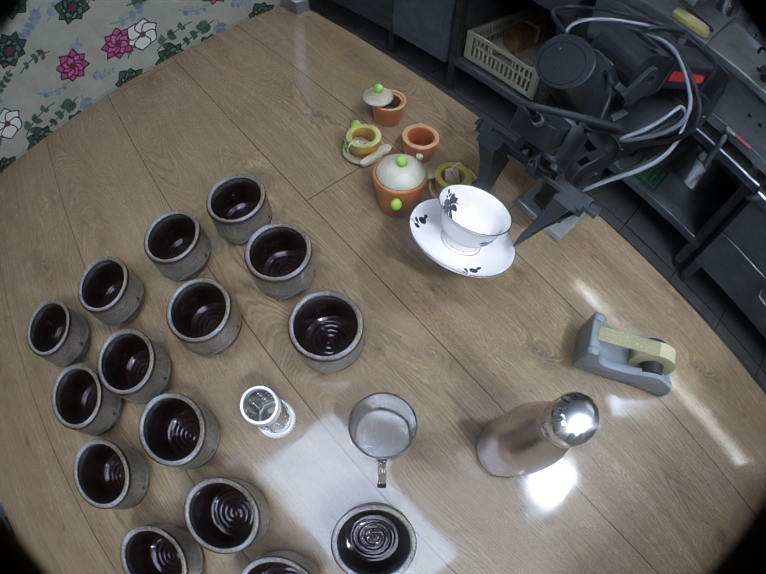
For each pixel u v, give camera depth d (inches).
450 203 18.92
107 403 17.35
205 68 32.24
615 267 23.33
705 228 52.34
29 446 17.84
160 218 21.43
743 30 40.09
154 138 28.34
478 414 19.62
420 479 18.22
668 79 16.32
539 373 20.50
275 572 15.60
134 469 15.94
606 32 14.96
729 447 17.86
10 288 22.52
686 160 57.43
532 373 20.51
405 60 84.39
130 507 15.94
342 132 28.05
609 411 19.43
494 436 15.76
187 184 26.14
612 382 20.14
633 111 20.26
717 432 18.36
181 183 26.19
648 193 58.52
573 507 17.27
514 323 21.78
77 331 19.21
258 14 36.31
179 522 16.87
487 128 18.21
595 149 19.63
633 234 64.31
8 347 20.56
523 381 20.33
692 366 20.31
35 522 15.79
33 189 26.59
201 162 27.01
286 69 31.63
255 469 18.33
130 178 26.57
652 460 18.03
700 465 17.60
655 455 18.14
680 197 58.43
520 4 75.42
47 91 26.80
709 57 17.78
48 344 19.84
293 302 22.33
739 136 40.07
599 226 24.68
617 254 23.75
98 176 26.81
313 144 27.54
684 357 20.59
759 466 17.02
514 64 64.54
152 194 25.83
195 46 34.13
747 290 48.35
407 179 22.16
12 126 26.15
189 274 21.68
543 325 21.71
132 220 24.88
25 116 26.60
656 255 62.45
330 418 19.57
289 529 17.05
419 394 20.12
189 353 20.93
